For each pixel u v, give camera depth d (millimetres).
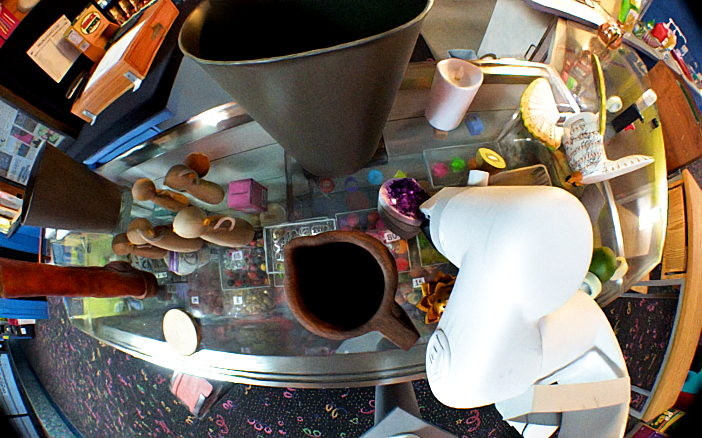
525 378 84
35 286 128
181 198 423
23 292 101
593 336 80
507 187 125
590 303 95
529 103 386
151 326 702
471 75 311
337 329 203
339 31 279
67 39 318
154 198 361
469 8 1726
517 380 84
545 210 83
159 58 520
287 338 1260
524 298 86
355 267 368
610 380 50
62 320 1608
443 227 176
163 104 503
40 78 273
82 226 378
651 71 352
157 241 311
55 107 392
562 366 81
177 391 786
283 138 272
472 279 114
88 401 1240
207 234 294
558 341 86
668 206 334
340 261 374
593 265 268
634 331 763
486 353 91
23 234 1510
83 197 356
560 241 80
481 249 111
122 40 457
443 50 1602
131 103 485
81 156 536
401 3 175
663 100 339
